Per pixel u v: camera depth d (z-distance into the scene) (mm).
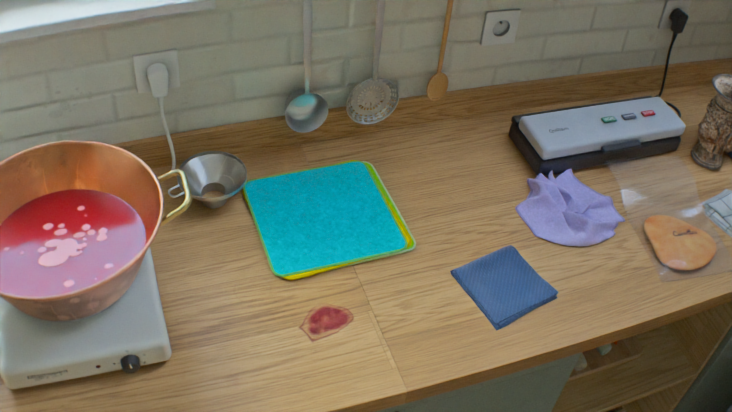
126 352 1105
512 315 1264
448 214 1440
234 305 1256
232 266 1316
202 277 1294
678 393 1770
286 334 1221
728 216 1472
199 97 1419
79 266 1130
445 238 1395
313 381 1161
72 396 1106
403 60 1513
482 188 1498
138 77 1334
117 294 1112
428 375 1180
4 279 1099
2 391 1097
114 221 1202
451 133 1615
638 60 1727
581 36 1617
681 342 1737
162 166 1484
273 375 1164
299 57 1430
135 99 1374
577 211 1450
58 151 1218
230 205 1422
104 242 1169
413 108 1590
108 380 1133
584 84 1703
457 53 1544
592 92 1730
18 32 1157
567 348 1240
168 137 1418
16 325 1112
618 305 1301
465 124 1641
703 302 1318
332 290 1292
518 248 1387
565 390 1649
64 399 1100
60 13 1189
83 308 1070
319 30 1401
